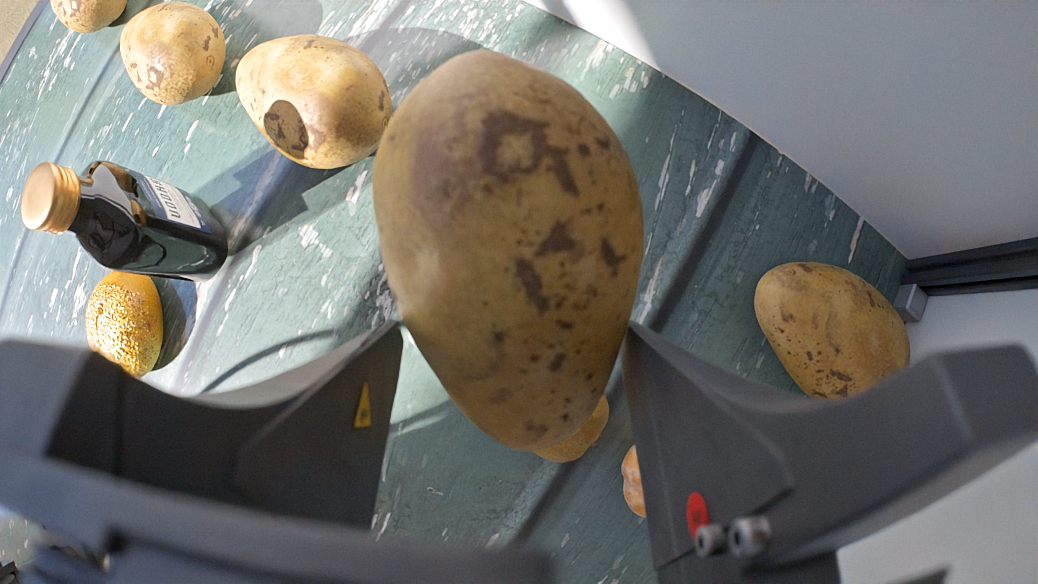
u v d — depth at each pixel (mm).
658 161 278
